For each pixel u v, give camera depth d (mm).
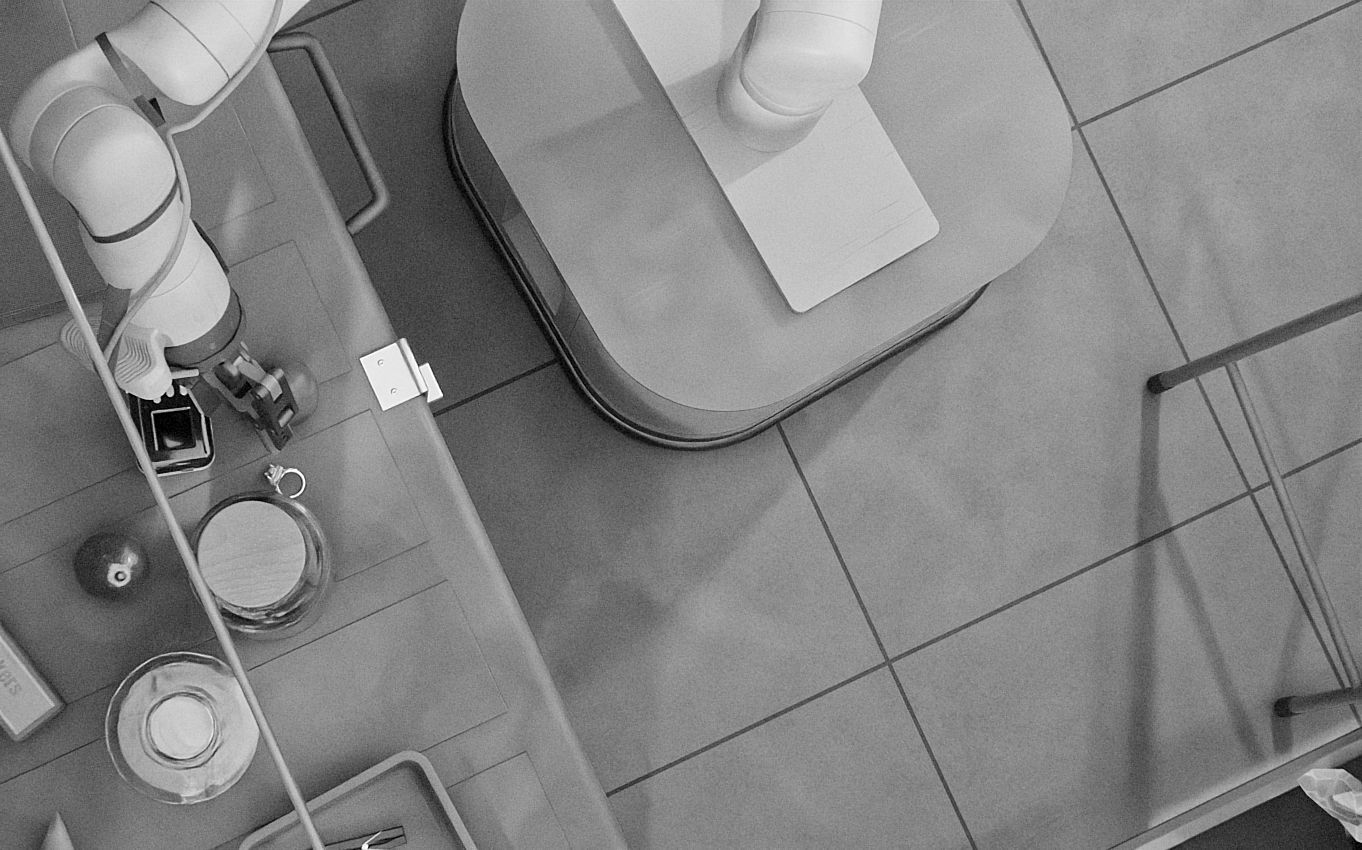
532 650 2083
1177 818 1828
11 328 2066
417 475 2085
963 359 2688
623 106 2374
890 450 2672
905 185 2382
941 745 2648
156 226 1770
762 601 2645
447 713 2068
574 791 2073
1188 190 2728
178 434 2043
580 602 2628
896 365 2681
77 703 2043
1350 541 2708
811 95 2154
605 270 2358
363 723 2061
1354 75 2756
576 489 2638
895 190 2380
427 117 2661
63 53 2086
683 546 2643
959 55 2408
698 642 2635
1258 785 1788
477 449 2633
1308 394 2719
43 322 2069
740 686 2635
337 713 2060
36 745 2037
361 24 2663
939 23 2409
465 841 2021
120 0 2098
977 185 2398
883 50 2402
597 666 2623
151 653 2051
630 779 2615
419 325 2639
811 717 2638
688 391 2355
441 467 2088
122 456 2063
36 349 2067
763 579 2647
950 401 2683
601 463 2643
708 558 2644
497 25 2371
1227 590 2691
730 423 2510
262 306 2085
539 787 2069
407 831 2054
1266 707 2683
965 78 2407
